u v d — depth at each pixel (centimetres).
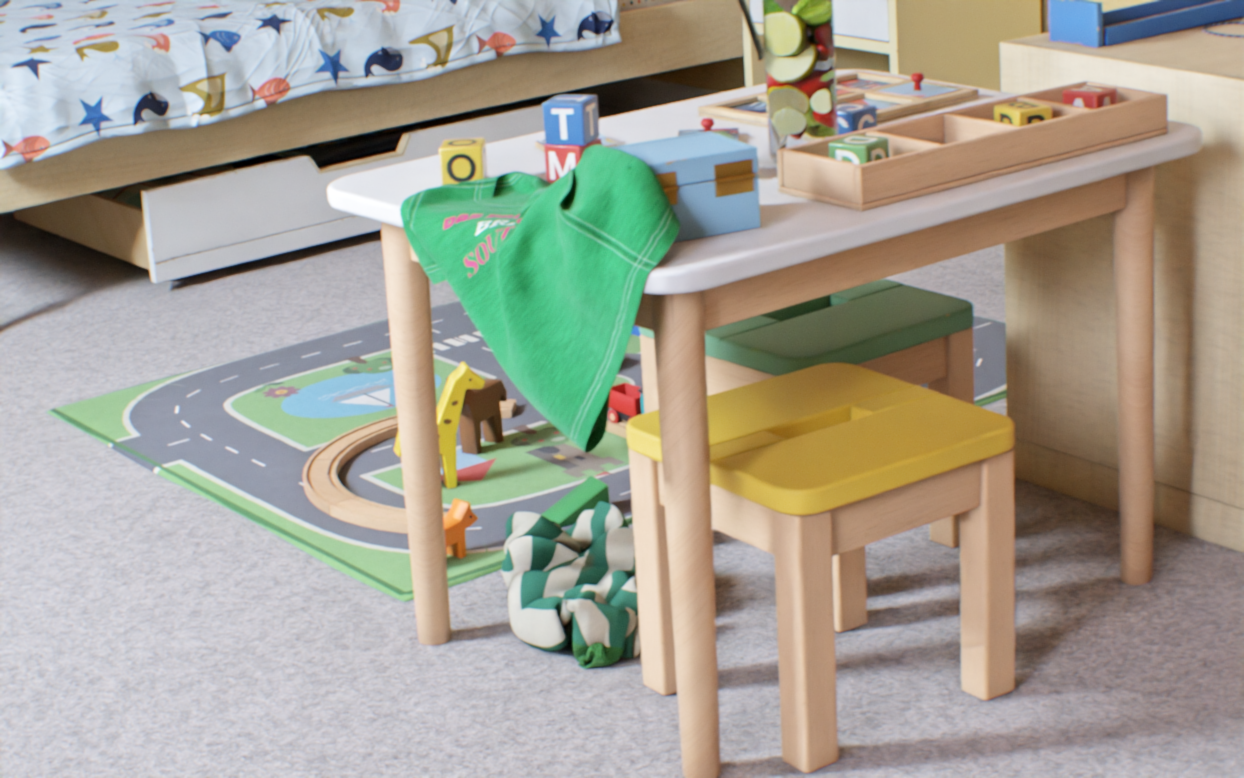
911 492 209.8
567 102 217.8
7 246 416.1
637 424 219.9
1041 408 270.7
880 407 220.5
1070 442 268.2
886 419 217.2
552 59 414.4
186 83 368.0
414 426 233.6
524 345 200.3
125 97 359.5
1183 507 256.4
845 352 239.1
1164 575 246.7
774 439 213.8
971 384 253.4
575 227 194.7
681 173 197.2
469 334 343.5
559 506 271.2
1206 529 254.4
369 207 220.8
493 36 400.1
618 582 240.2
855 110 226.8
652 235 192.4
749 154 199.6
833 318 248.6
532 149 237.0
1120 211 232.6
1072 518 263.7
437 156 236.6
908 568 253.1
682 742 209.7
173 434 308.3
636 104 493.2
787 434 218.2
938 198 208.4
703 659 206.2
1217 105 239.2
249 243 384.9
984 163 213.4
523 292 200.6
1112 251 256.1
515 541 245.9
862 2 380.7
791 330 245.3
